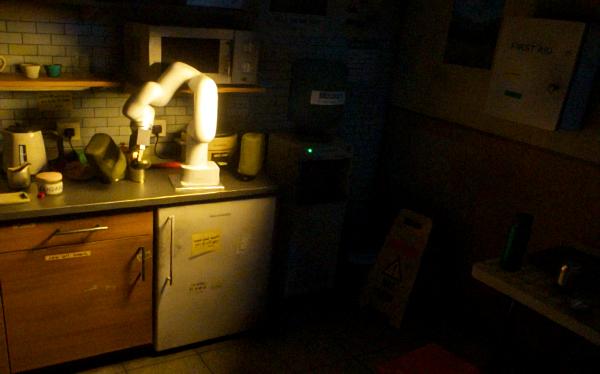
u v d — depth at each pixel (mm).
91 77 2274
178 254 2282
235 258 2431
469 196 2820
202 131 2098
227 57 2275
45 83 2094
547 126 2237
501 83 2393
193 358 2463
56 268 2061
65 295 2121
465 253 2890
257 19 2656
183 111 2656
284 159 2803
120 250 2159
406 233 2839
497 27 2557
